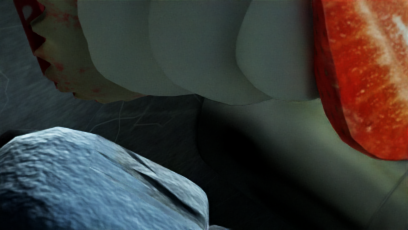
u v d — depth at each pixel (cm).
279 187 28.8
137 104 26.9
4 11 20.9
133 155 8.2
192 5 14.3
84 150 8.0
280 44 14.7
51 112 24.6
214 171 32.9
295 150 27.7
